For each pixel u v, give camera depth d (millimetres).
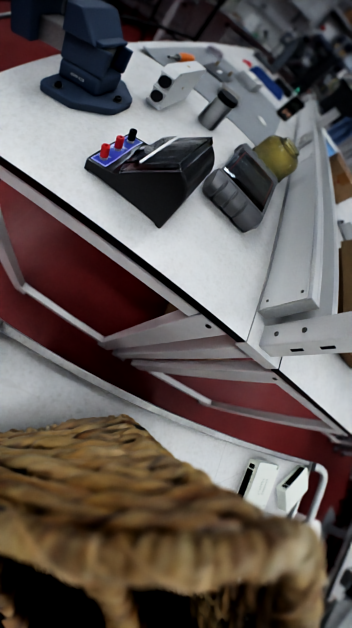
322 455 2056
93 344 1074
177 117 352
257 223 342
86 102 241
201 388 1348
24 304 932
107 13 149
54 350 975
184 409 1268
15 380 217
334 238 378
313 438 1967
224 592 93
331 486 2167
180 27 1873
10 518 63
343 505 2407
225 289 328
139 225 272
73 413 244
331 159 703
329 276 343
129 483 102
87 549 54
